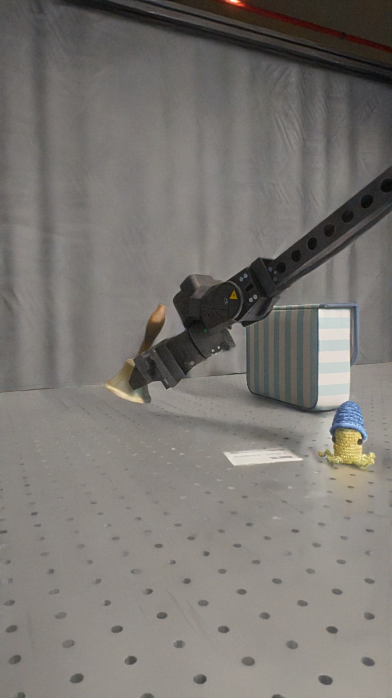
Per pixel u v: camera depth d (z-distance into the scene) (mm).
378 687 204
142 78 1178
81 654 228
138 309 1206
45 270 1111
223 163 1287
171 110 1220
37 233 1103
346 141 1454
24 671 217
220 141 1278
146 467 511
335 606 262
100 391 1054
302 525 363
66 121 1114
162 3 1141
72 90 1115
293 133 1381
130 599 272
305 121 1399
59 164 1109
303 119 1393
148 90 1185
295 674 213
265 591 277
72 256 1135
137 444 605
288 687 205
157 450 576
